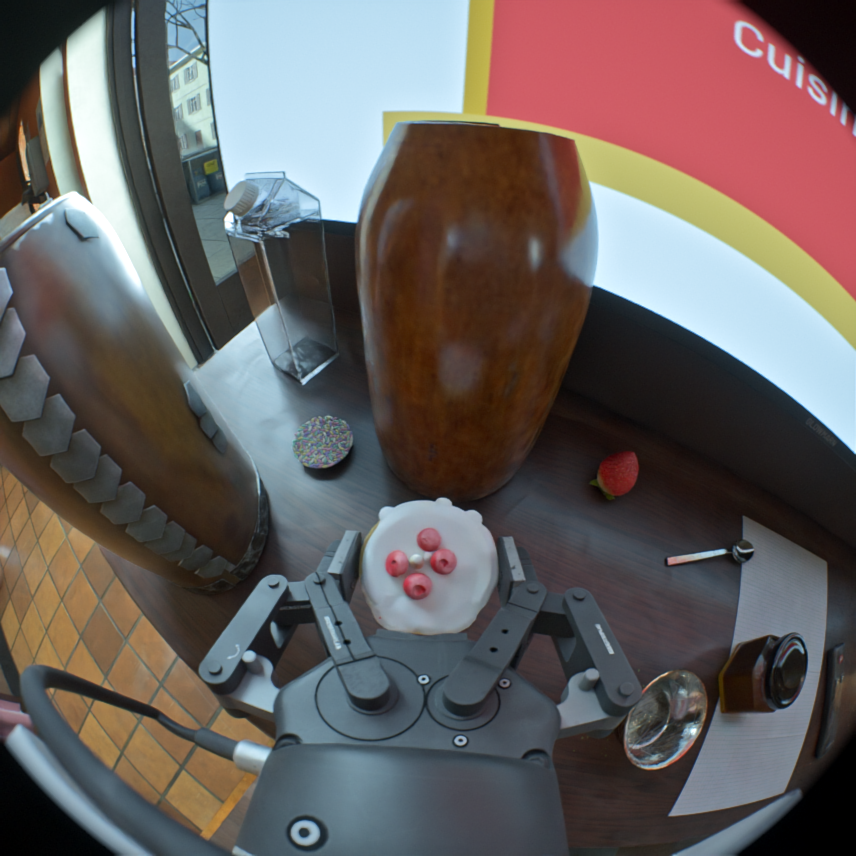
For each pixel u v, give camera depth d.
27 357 0.055
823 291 0.101
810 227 0.083
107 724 0.424
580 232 0.118
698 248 0.153
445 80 0.146
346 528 0.268
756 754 0.092
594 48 0.089
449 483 0.244
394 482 0.296
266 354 0.393
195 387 0.188
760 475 0.283
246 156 0.250
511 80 0.131
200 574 0.186
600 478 0.279
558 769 0.146
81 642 0.579
